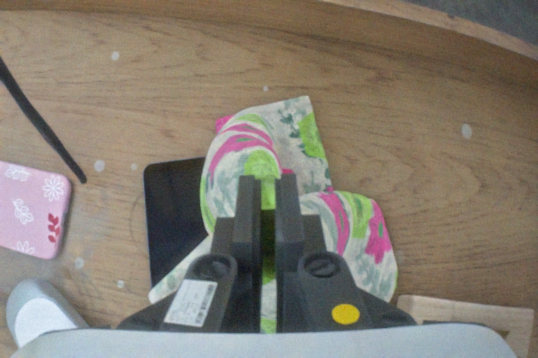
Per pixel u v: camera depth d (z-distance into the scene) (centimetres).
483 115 40.2
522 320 31.9
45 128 27.2
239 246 10.9
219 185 20.0
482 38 35.9
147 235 40.5
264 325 24.7
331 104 42.2
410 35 39.4
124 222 41.8
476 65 40.4
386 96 41.8
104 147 43.6
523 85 40.3
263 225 13.4
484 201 38.4
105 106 44.4
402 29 38.8
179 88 44.0
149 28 45.7
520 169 38.5
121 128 43.8
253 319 11.7
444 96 41.1
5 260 42.2
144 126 43.6
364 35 41.6
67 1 45.4
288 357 6.7
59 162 43.7
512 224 37.4
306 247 11.7
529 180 38.1
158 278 39.4
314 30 42.9
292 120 41.3
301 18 41.5
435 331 6.5
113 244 41.5
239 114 40.1
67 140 44.1
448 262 37.7
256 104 42.9
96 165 43.3
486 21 132.7
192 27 45.3
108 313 40.2
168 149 42.9
